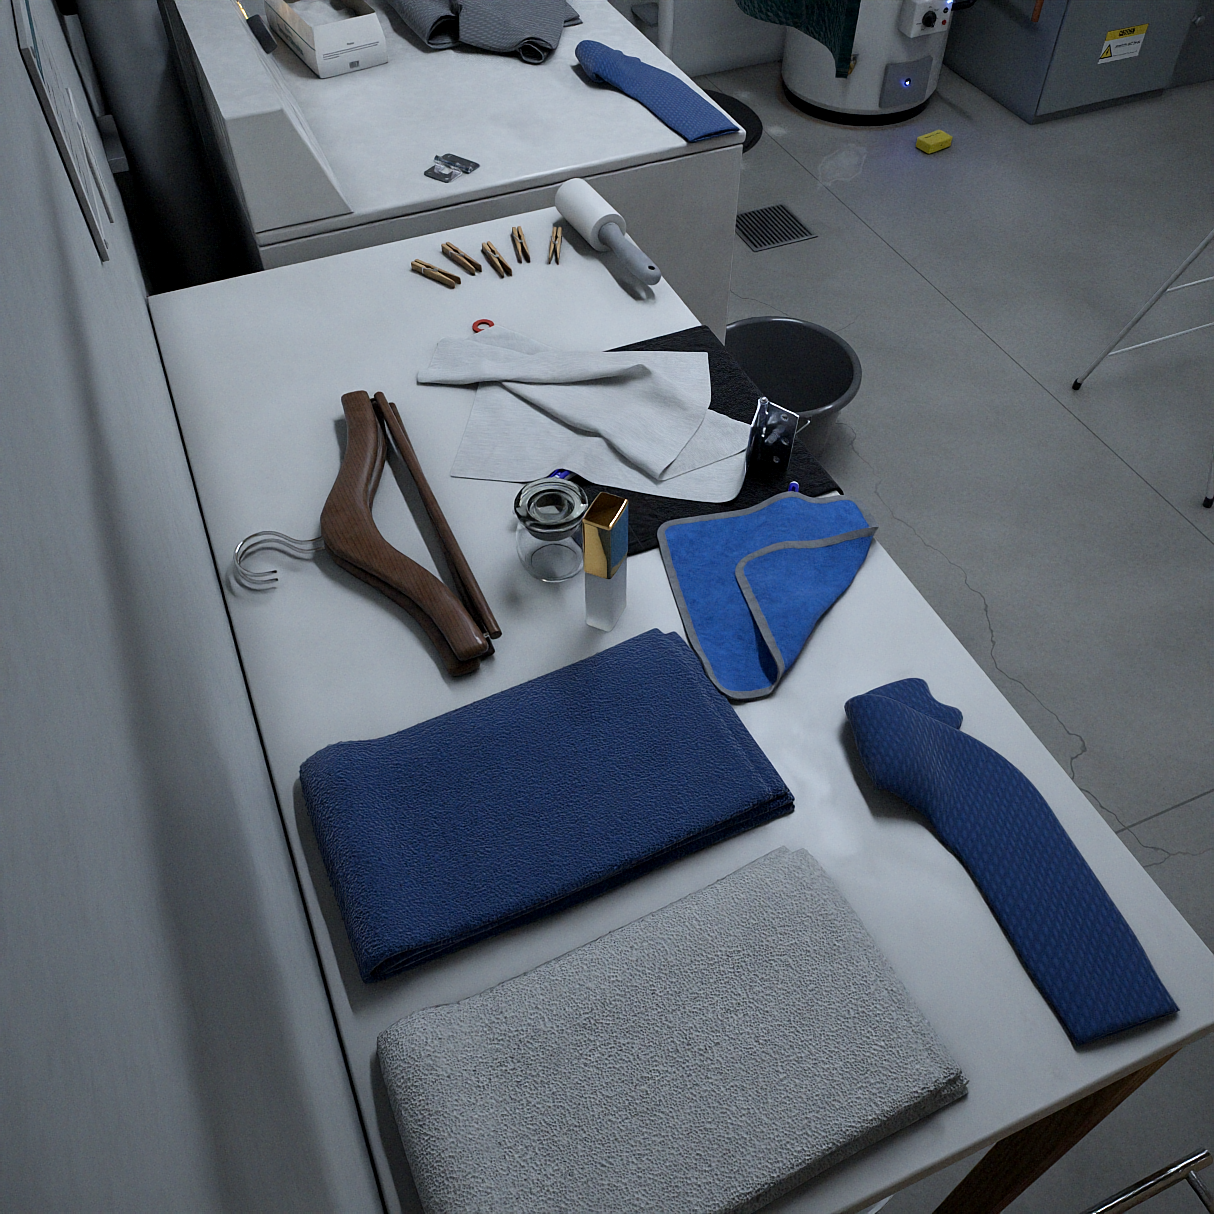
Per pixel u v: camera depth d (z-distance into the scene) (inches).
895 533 92.21
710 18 143.60
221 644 33.70
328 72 66.63
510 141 61.59
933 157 133.90
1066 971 30.91
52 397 17.17
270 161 53.12
